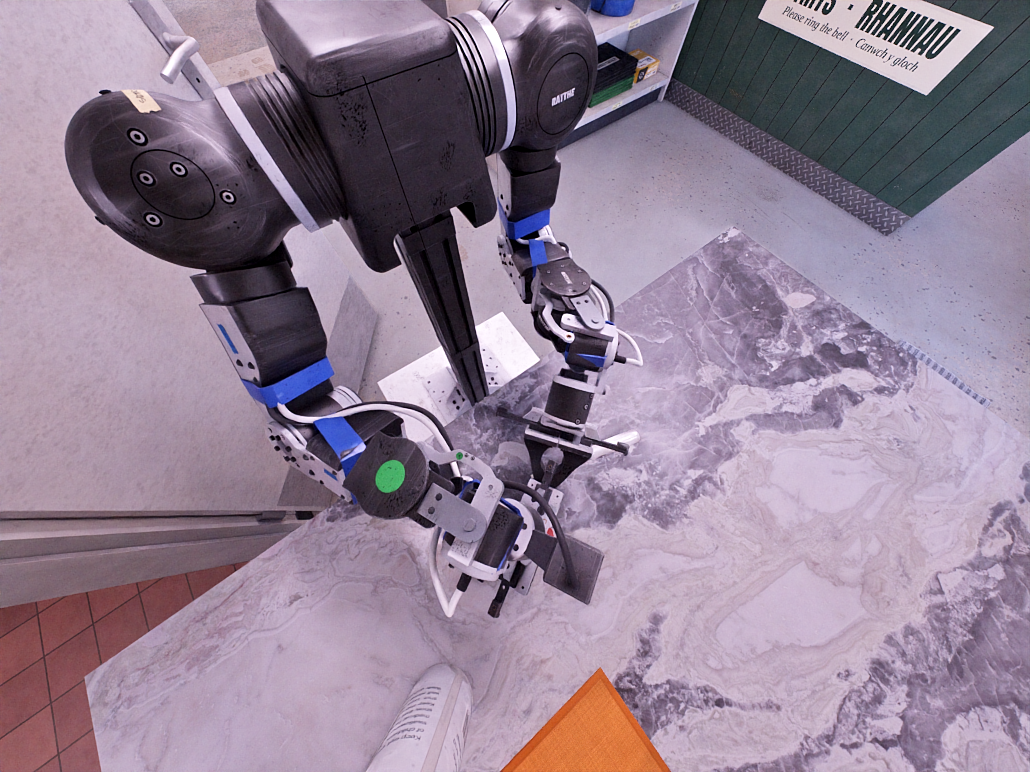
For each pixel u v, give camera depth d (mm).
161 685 418
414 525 492
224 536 876
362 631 440
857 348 612
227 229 217
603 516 497
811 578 465
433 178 273
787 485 515
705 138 2129
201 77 685
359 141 221
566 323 370
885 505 504
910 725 403
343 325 1276
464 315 531
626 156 2056
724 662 427
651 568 470
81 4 503
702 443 541
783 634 439
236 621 444
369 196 254
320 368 320
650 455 533
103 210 193
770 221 1835
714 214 1856
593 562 270
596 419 557
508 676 422
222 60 2498
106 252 546
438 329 537
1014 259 1728
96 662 1056
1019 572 468
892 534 488
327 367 328
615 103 2042
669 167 2015
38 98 464
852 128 1672
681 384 583
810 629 442
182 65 595
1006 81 1277
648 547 480
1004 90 1291
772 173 1995
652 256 1733
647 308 647
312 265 1076
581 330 370
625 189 1937
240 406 823
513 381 585
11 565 507
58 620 1101
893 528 491
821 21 1557
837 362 601
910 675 422
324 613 448
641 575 466
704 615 448
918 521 495
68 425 510
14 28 439
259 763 389
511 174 365
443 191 288
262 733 400
